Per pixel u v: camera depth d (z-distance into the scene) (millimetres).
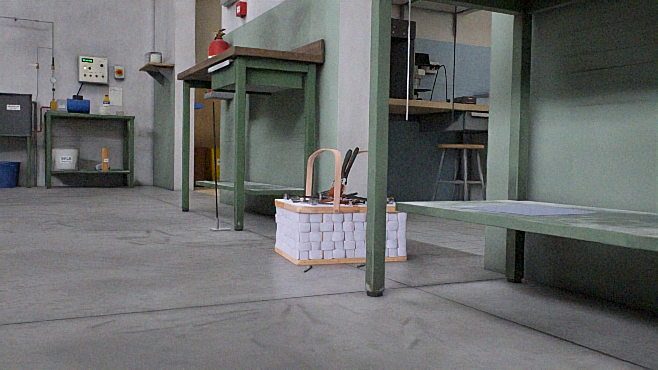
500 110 2006
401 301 1582
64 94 6762
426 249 2514
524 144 1842
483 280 1883
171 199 5063
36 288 1647
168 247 2427
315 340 1228
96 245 2441
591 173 1687
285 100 3632
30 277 1791
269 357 1118
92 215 3622
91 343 1180
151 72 6655
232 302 1534
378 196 1617
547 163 1828
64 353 1118
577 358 1148
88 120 6887
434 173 4793
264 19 3941
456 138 4874
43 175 6705
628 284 1585
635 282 1567
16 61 6533
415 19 4643
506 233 1878
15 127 6205
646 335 1313
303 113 3401
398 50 4326
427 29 4697
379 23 1593
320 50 3140
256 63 3023
